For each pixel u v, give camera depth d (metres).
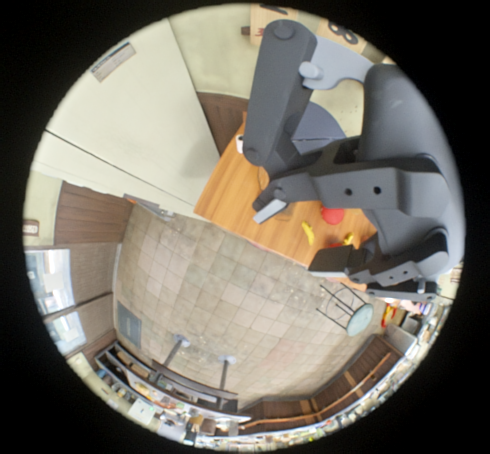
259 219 0.093
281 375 1.221
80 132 0.072
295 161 0.056
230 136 0.534
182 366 1.256
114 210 1.063
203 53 0.141
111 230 1.097
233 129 0.475
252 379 1.228
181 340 1.248
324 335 1.235
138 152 0.249
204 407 0.371
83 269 0.767
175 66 0.150
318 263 0.099
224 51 0.135
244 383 1.226
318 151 0.051
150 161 0.307
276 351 1.244
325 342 1.229
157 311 1.293
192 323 1.280
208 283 1.292
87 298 0.798
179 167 0.455
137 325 1.286
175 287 1.298
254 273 1.286
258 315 1.270
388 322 1.183
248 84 0.237
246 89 0.257
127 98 0.123
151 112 0.208
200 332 1.274
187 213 0.705
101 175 0.175
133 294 1.306
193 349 1.266
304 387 1.185
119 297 1.310
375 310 1.217
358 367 0.906
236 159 0.388
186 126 0.360
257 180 0.384
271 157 0.052
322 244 0.374
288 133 0.054
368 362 0.811
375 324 1.202
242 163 0.387
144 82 0.126
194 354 1.263
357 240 0.371
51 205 0.260
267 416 0.694
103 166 0.170
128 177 0.259
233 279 1.288
